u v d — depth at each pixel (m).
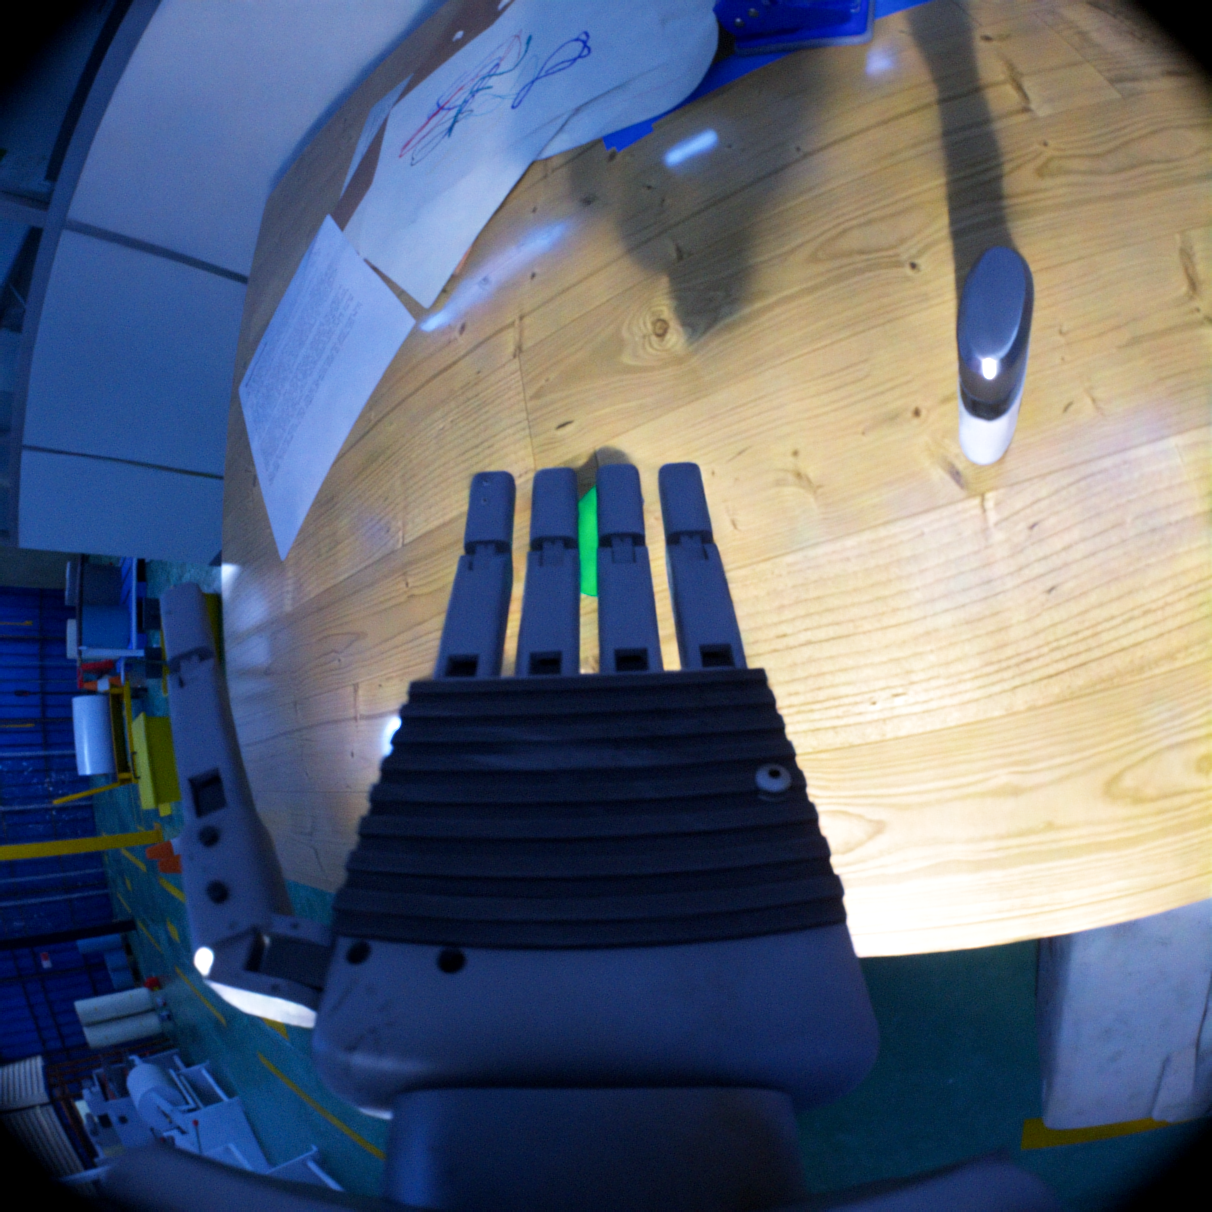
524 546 0.259
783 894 0.069
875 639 0.172
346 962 0.065
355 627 0.338
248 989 0.063
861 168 0.172
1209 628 0.109
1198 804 0.106
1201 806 0.105
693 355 0.214
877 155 0.168
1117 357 0.125
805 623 0.186
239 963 0.066
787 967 0.063
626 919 0.068
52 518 1.425
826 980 0.061
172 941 3.685
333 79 0.553
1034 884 0.135
